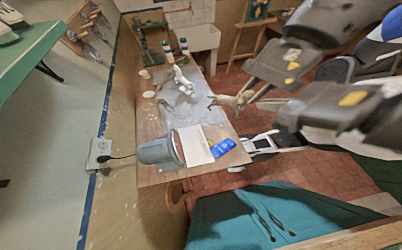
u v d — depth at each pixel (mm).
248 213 665
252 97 229
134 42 1408
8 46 208
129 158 549
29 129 257
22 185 220
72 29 466
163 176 538
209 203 929
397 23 219
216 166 546
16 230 197
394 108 88
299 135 495
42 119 285
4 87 153
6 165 211
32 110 273
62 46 413
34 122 269
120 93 679
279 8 1597
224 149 516
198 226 645
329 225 453
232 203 837
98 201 344
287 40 146
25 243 201
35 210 225
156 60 1070
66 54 418
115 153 475
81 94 419
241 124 1593
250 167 1287
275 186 973
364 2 100
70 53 436
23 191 219
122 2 1217
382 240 371
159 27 1505
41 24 269
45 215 235
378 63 280
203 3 1363
